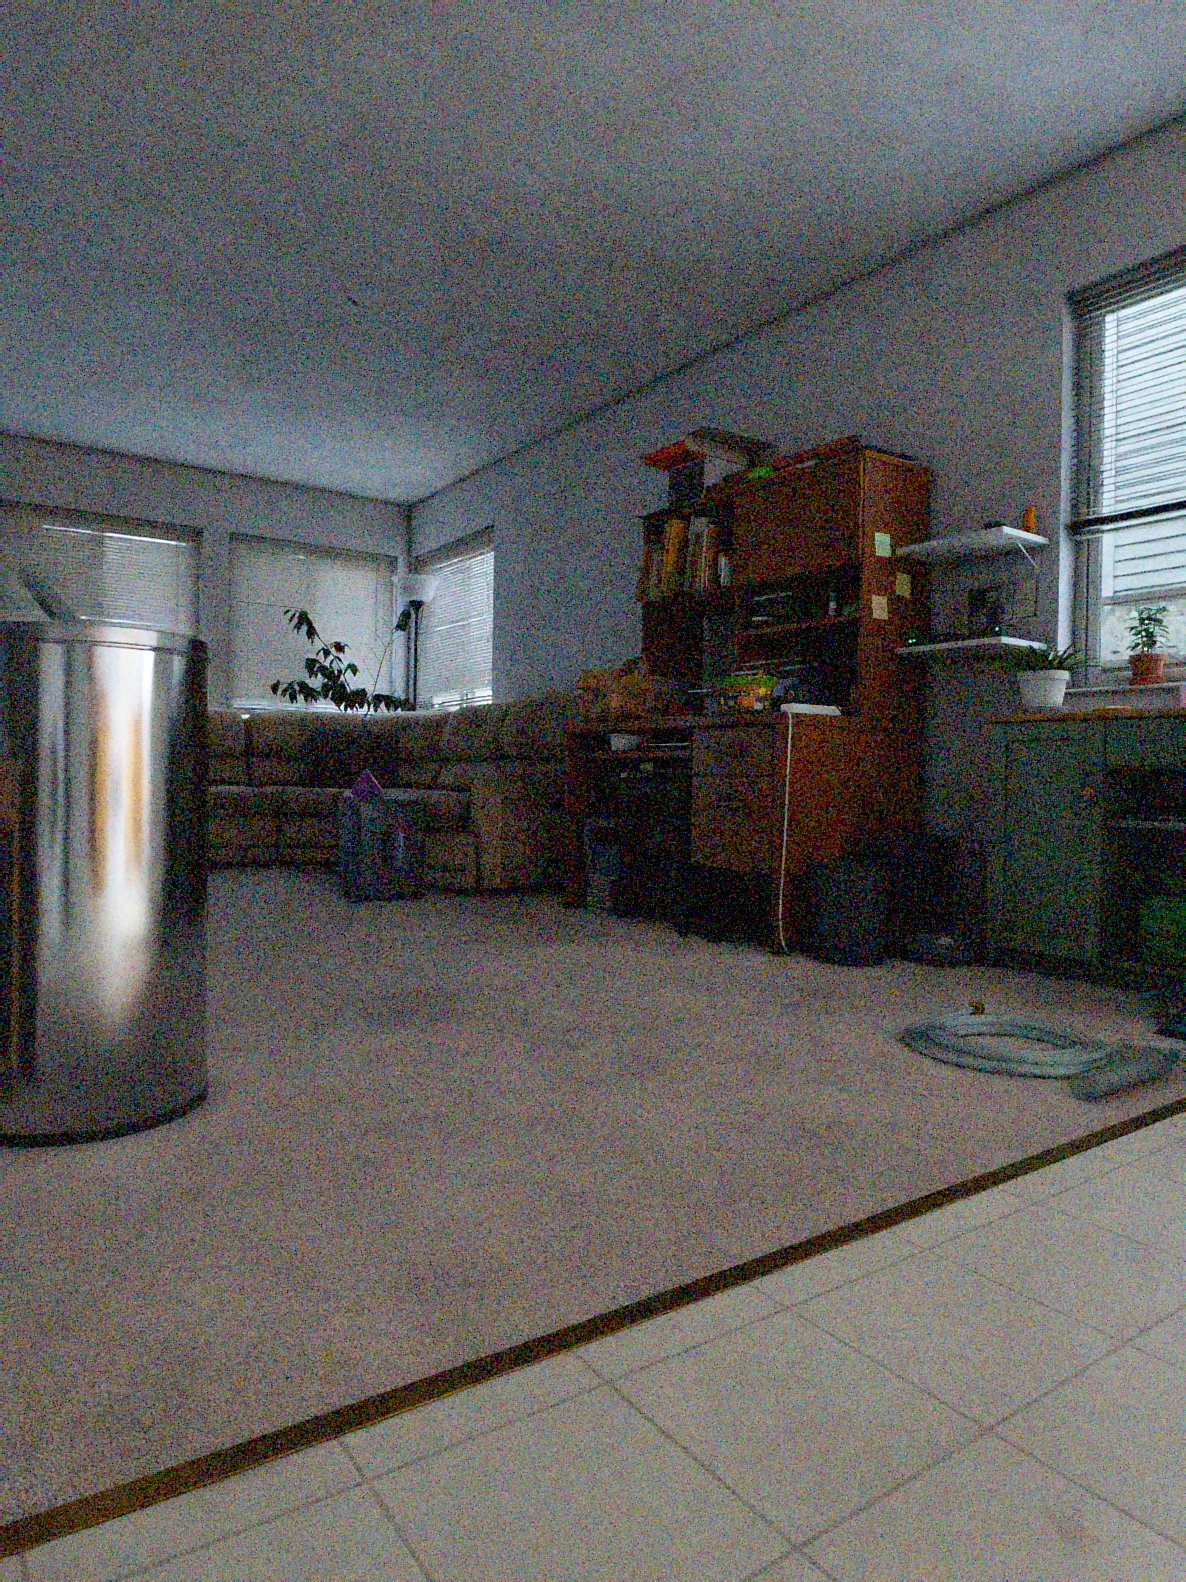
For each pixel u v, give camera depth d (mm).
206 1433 793
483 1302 1004
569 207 3250
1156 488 2816
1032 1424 820
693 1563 669
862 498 3206
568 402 4978
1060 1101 1666
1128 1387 871
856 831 3221
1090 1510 720
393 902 4095
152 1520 697
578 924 3579
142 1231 1142
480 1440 792
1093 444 3033
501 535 5897
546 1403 842
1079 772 2654
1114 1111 1617
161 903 1478
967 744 3289
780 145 2904
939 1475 758
